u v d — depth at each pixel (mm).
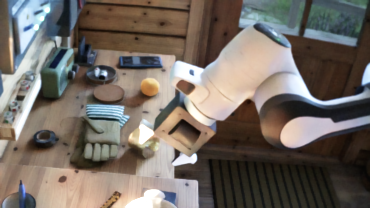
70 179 1029
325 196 2265
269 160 2459
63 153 1185
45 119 1290
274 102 677
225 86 719
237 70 697
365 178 2329
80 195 994
